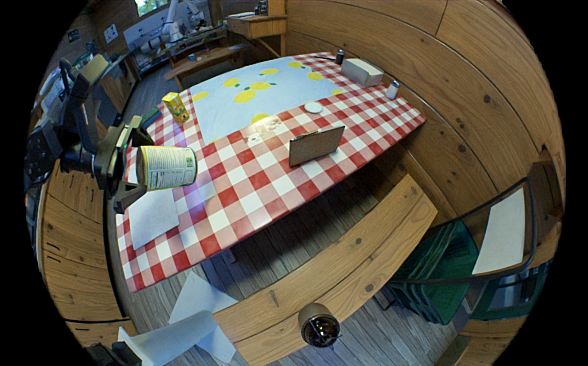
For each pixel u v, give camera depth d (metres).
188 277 0.796
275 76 0.588
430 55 0.369
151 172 0.177
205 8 2.135
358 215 1.079
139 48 1.853
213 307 0.722
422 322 0.641
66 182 0.372
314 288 0.483
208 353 0.538
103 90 0.984
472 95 0.300
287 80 0.572
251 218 0.313
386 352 0.560
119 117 1.485
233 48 1.570
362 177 1.188
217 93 0.524
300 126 0.442
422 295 0.388
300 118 0.459
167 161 0.202
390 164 0.882
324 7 0.598
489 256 0.187
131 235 0.258
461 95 0.345
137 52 1.891
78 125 0.059
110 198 0.133
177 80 1.387
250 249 0.943
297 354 0.606
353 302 0.454
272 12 0.793
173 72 1.319
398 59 0.506
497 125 0.245
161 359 0.167
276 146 0.404
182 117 0.428
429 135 0.571
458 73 0.308
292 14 0.813
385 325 0.683
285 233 1.006
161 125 0.445
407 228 0.592
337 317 0.427
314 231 1.019
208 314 0.664
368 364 0.524
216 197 0.330
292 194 0.342
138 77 2.409
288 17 0.862
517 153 0.182
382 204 0.646
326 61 0.706
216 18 2.272
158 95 1.857
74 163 0.074
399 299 0.589
